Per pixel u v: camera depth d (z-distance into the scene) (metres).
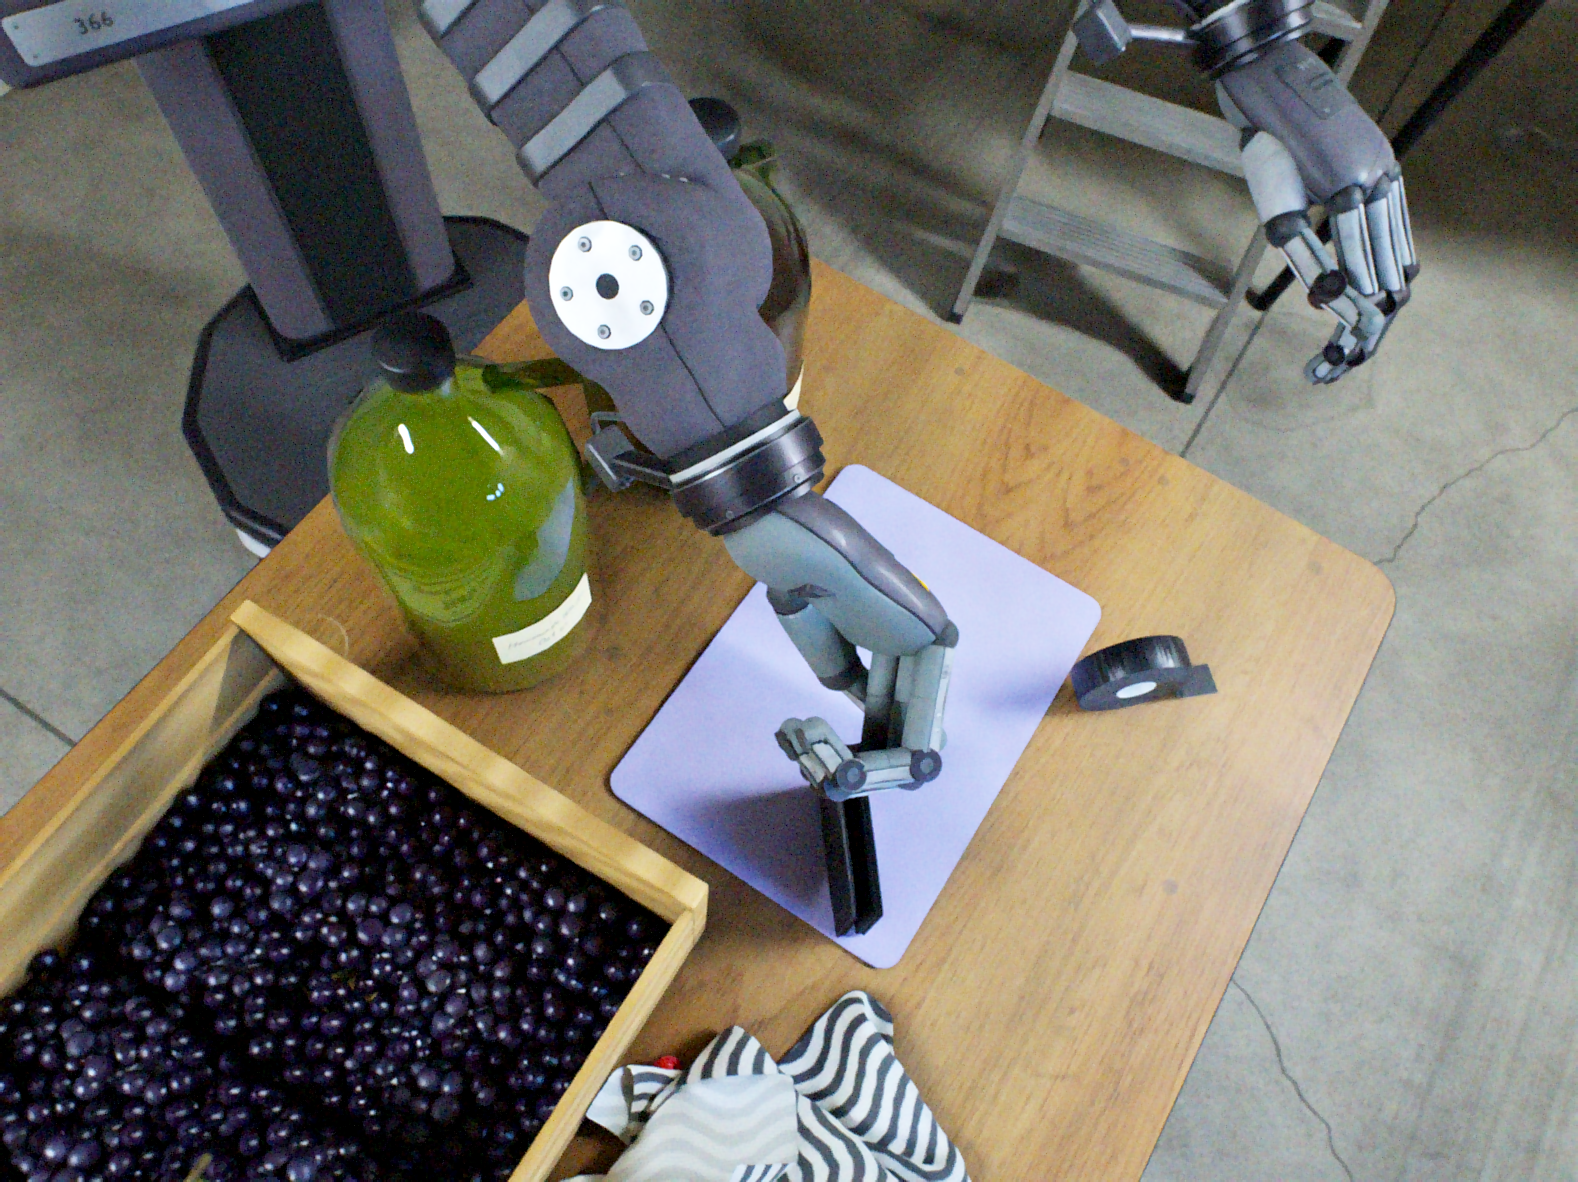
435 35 0.467
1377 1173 1.401
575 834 0.624
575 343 0.421
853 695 0.521
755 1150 0.683
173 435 1.730
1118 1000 0.751
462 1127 0.630
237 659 0.685
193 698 0.665
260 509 1.403
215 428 1.448
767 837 0.778
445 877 0.693
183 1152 0.632
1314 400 1.916
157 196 1.927
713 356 0.413
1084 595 0.876
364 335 1.526
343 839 0.701
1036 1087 0.724
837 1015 0.727
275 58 1.160
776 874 0.767
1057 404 0.958
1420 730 1.665
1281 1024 1.470
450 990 0.670
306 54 1.175
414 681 0.812
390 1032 0.656
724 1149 0.683
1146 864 0.792
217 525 1.670
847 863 0.687
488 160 2.015
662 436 0.428
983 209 2.049
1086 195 2.083
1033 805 0.805
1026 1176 0.701
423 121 2.044
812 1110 0.694
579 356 0.423
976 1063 0.728
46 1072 0.640
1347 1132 1.419
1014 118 2.156
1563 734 1.679
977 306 1.951
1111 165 2.121
